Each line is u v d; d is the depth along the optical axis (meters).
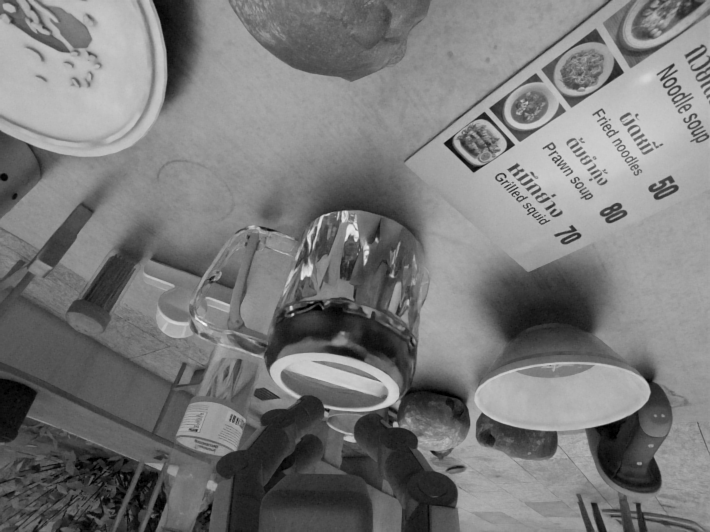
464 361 0.475
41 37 0.237
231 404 0.437
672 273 0.317
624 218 0.282
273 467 0.168
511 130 0.246
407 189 0.296
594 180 0.263
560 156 0.254
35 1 0.222
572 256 0.321
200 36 0.233
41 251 0.309
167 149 0.301
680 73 0.205
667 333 0.378
